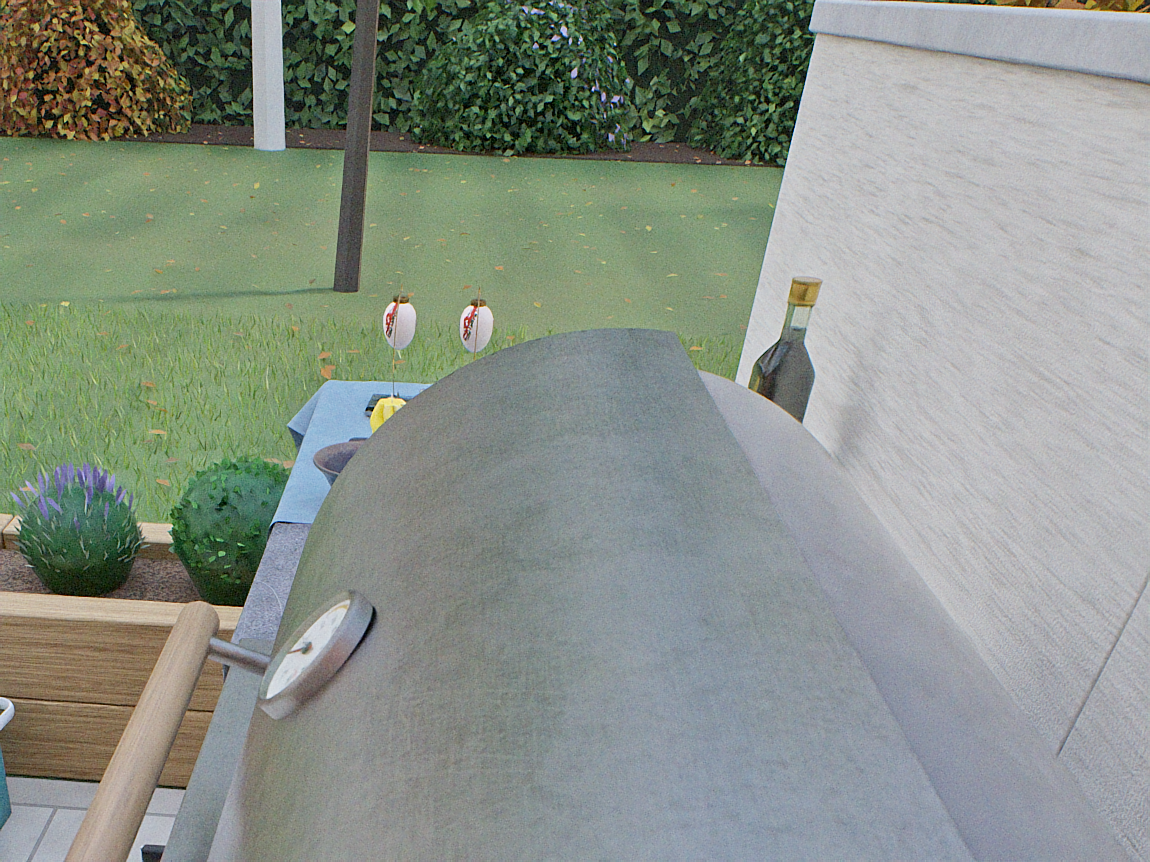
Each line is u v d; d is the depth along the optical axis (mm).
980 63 1000
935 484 1026
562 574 494
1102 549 762
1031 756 453
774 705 385
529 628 464
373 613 565
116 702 2288
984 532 928
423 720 444
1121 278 764
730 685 397
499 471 623
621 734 383
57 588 2332
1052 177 864
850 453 1245
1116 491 752
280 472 2255
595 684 414
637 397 671
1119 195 774
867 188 1255
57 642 2211
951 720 440
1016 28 915
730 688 395
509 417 690
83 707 2303
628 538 508
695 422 632
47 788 2401
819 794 343
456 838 371
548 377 731
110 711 2303
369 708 483
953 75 1054
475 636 478
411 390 1711
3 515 2565
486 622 484
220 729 874
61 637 2203
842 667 408
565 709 406
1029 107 907
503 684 436
